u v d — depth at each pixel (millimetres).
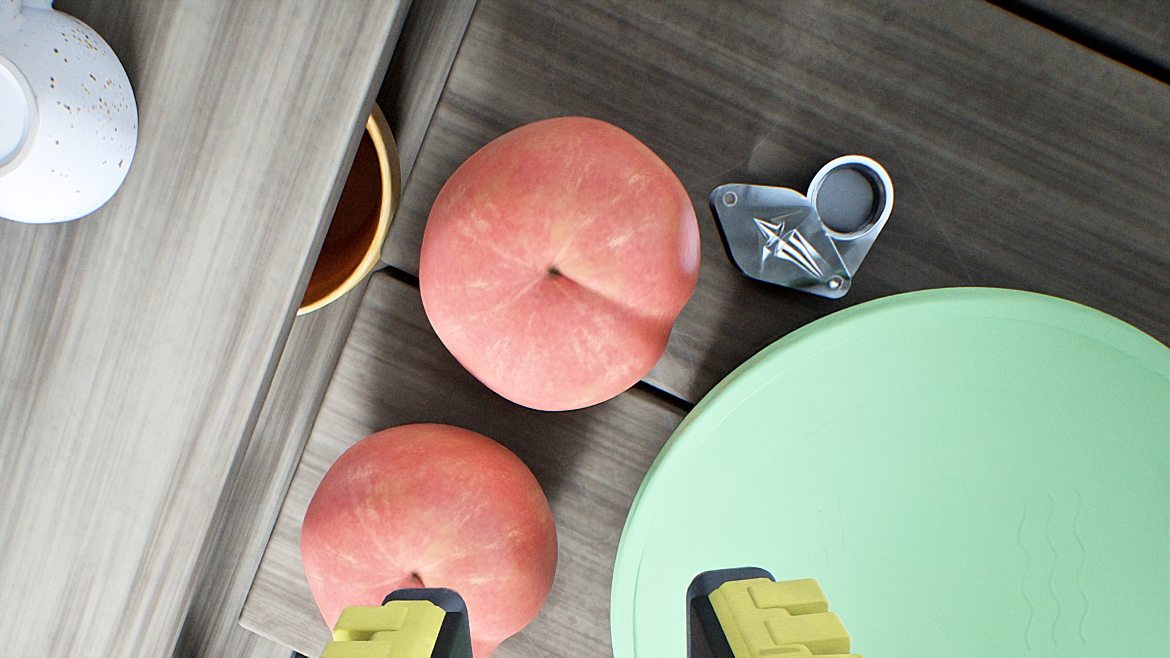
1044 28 397
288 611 501
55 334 467
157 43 428
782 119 415
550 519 431
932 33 400
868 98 409
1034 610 366
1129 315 419
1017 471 354
